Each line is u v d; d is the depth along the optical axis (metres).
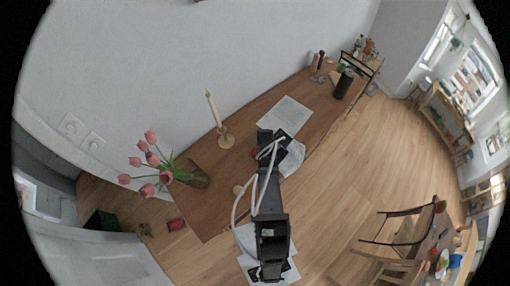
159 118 0.529
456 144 1.281
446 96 1.196
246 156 0.756
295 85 0.998
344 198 1.382
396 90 1.951
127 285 0.454
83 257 0.280
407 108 2.045
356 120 1.852
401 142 1.691
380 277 0.528
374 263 0.716
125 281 0.477
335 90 0.916
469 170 0.946
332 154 1.620
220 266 1.074
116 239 0.769
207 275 1.014
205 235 0.571
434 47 1.096
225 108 0.812
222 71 0.616
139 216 1.231
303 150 0.749
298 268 1.068
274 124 0.845
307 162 1.579
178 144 0.716
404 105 2.076
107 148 0.386
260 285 0.480
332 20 0.864
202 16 0.368
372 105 2.005
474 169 0.799
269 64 0.805
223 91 0.710
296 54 0.909
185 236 1.194
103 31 0.171
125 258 0.686
